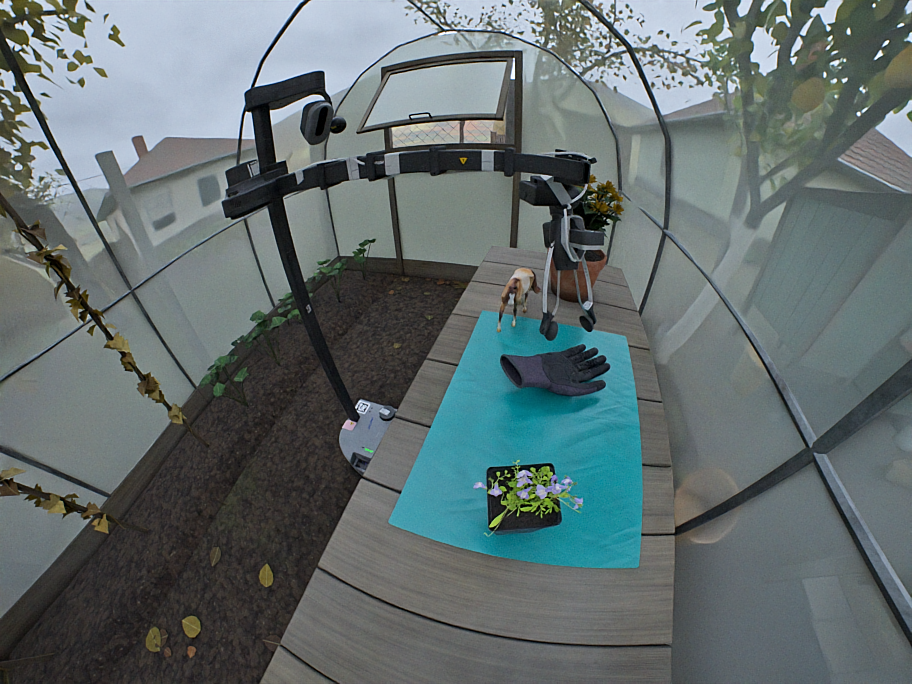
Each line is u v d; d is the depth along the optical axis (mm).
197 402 1197
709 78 244
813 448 154
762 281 302
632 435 459
